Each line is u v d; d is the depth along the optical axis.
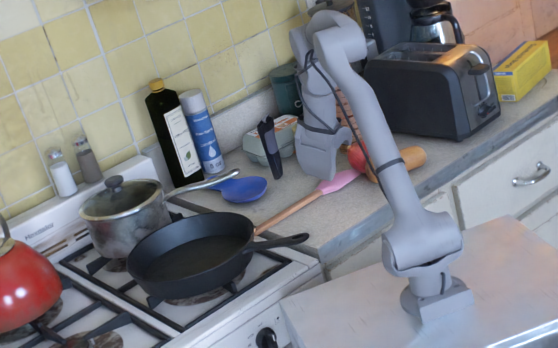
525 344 1.404
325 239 1.857
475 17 4.901
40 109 2.101
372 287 1.604
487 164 2.129
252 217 2.028
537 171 2.229
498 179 2.152
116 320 1.770
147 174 2.206
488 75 2.090
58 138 2.137
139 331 1.767
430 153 2.087
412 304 1.498
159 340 1.721
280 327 1.789
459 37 2.328
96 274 2.023
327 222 1.919
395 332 1.472
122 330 1.787
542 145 2.224
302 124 1.909
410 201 1.485
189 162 2.229
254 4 2.393
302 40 1.766
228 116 2.380
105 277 1.999
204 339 1.687
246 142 2.268
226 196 2.142
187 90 2.317
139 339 1.742
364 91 1.536
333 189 2.033
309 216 1.963
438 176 2.000
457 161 2.027
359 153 2.032
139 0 2.200
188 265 1.869
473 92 2.067
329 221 1.921
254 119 2.430
